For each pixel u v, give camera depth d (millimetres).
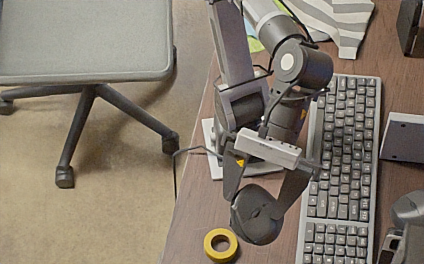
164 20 2451
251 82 1763
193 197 1853
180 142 2798
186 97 2883
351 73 2013
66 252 2607
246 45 1724
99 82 2380
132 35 2420
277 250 1794
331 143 1895
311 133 1917
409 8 1954
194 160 1897
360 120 1921
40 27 2421
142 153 2777
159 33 2423
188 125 2830
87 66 2370
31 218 2662
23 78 2359
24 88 2784
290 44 1427
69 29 2429
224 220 1827
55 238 2629
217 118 1838
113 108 2860
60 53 2386
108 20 2450
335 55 2038
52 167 2750
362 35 2053
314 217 1814
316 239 1783
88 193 2706
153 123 2726
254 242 1456
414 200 1812
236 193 1480
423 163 1896
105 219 2662
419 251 894
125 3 2475
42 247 2614
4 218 2661
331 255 1770
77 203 2688
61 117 2842
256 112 1786
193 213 1834
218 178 1867
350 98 1956
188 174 1880
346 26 2065
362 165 1872
